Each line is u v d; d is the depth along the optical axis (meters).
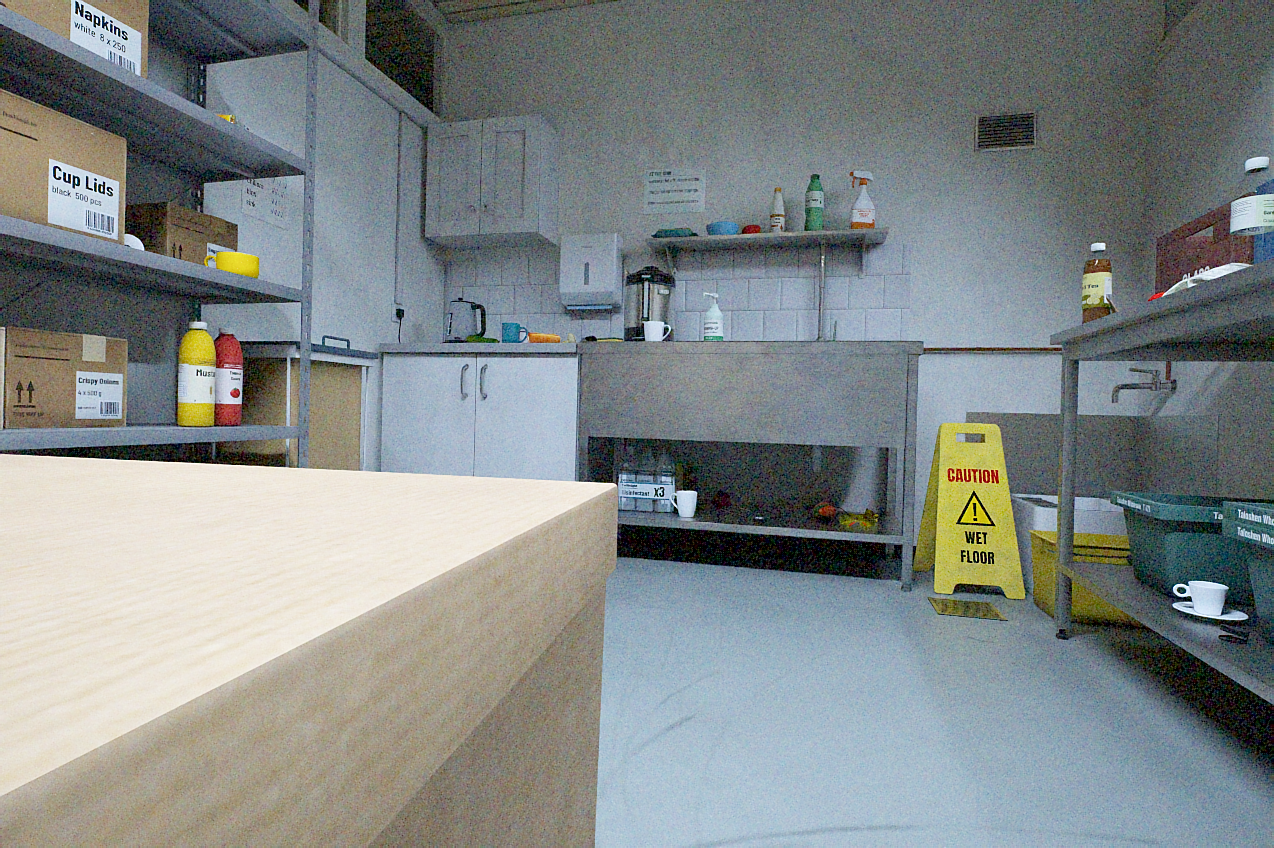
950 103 2.891
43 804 0.143
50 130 1.359
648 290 2.839
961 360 2.878
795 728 1.310
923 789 1.106
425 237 3.356
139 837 0.166
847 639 1.847
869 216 2.838
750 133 3.118
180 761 0.178
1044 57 2.796
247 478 0.696
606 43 3.306
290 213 2.492
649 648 1.735
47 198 1.357
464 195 3.231
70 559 0.347
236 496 0.571
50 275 1.693
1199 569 1.503
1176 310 1.322
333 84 2.693
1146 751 1.255
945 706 1.430
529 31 3.416
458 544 0.393
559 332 3.361
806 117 3.051
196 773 0.183
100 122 1.699
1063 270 2.775
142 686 0.188
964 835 0.986
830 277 3.014
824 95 3.030
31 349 1.393
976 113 2.864
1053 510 2.320
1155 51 2.627
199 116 1.600
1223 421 2.140
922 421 2.918
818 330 2.977
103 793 0.157
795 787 1.101
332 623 0.247
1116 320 1.529
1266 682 1.038
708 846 0.945
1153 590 1.602
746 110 3.123
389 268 3.079
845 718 1.360
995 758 1.214
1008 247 2.830
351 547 0.378
